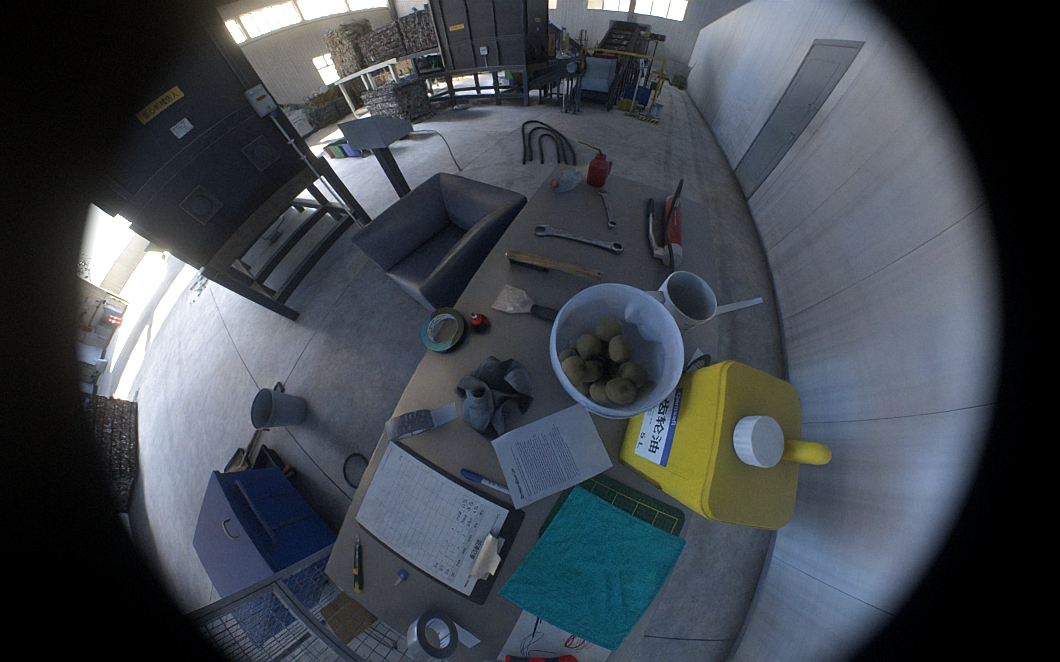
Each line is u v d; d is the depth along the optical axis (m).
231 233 0.776
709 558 0.730
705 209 0.690
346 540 0.265
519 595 0.243
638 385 0.302
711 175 2.439
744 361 1.247
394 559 0.261
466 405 0.397
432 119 3.734
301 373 1.236
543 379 0.427
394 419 0.309
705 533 0.803
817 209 1.078
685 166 2.501
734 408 0.168
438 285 0.727
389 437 0.301
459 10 2.148
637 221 0.638
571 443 0.371
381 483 0.325
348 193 1.537
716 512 0.129
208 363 1.221
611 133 2.958
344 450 1.023
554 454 0.363
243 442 0.942
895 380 0.426
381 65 3.255
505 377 0.405
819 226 1.061
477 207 0.971
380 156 1.231
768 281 1.570
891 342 0.483
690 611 0.592
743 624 0.473
